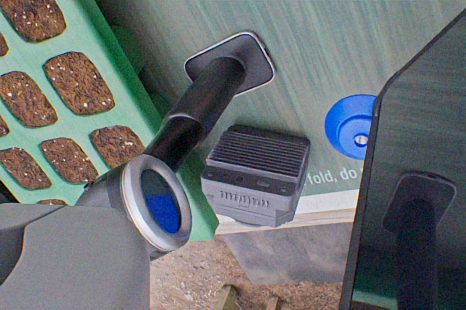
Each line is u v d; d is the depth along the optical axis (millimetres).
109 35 302
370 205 218
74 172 392
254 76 333
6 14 307
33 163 402
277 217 325
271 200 314
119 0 340
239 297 2057
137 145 346
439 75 240
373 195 221
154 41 352
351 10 289
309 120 351
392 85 295
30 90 345
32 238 76
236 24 321
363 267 188
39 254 68
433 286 144
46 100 347
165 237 194
